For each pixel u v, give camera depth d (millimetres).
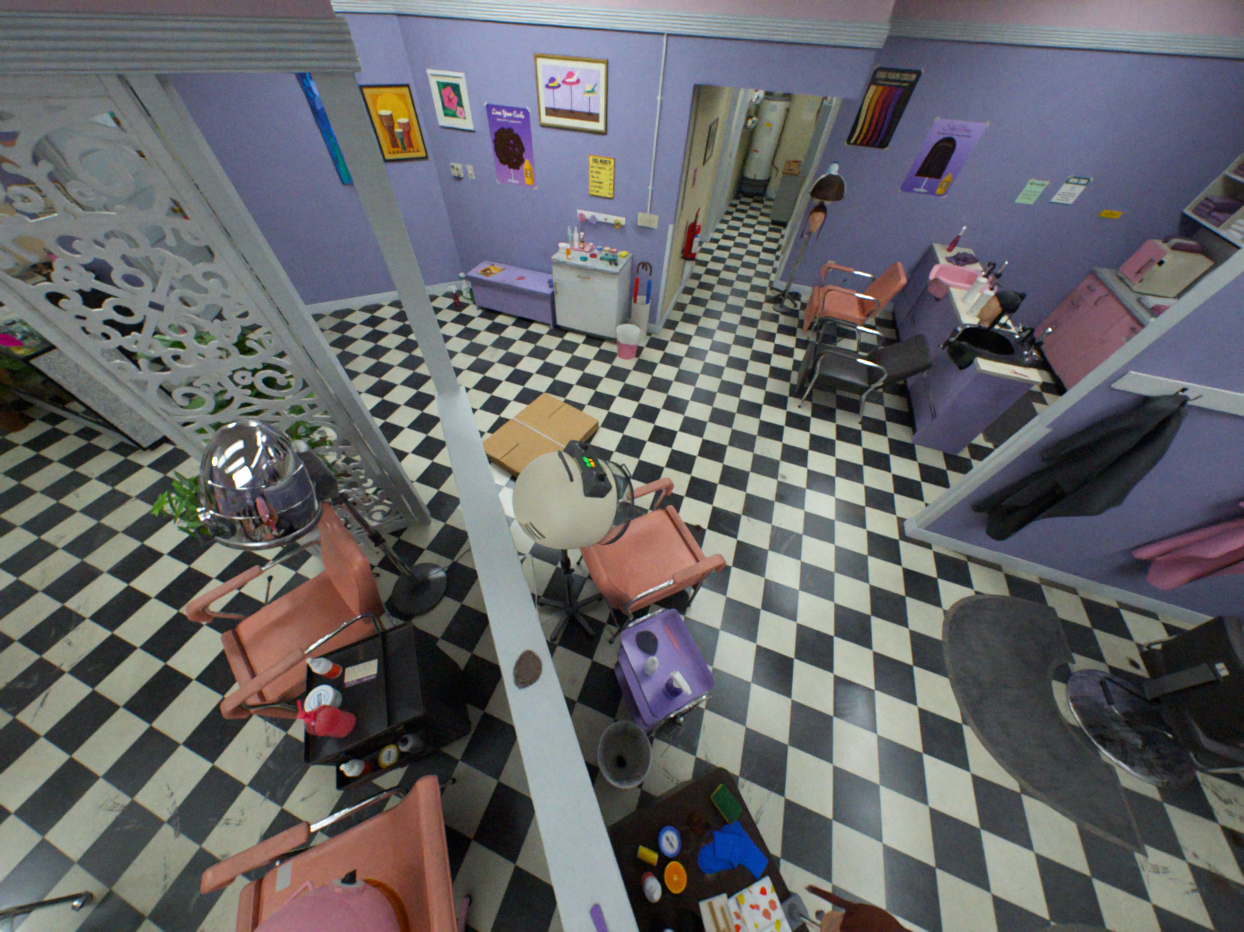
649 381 4148
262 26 1091
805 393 3810
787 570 2826
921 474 3446
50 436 3402
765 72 2863
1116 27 3212
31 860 1797
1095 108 3527
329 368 1860
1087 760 2156
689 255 4576
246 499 1376
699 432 3688
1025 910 1797
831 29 2597
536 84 3390
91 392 2891
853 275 5116
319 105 3581
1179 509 2181
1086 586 2768
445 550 2839
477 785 2013
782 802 2010
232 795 1959
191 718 2155
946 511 2758
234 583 1957
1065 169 3841
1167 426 1818
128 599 2549
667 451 3522
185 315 1536
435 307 4951
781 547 2943
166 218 1331
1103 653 2530
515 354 4375
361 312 4821
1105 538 2468
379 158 1408
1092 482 2043
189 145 1212
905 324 4654
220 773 2012
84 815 1897
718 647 2477
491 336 4583
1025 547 2735
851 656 2469
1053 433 2134
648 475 3340
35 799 1928
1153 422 1827
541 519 1409
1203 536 2178
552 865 1039
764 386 4156
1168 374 1778
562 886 1016
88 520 2901
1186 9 3054
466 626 2509
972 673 2419
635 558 2384
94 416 3204
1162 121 3451
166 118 1159
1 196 1165
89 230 1281
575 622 2546
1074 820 2000
